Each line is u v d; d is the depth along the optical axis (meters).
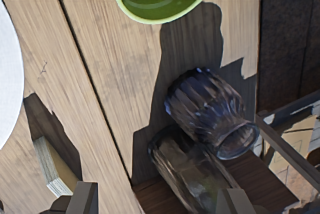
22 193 0.530
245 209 0.105
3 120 0.432
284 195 0.504
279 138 1.466
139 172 0.576
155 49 0.432
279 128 1.603
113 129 0.499
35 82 0.414
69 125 0.471
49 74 0.413
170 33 0.423
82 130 0.483
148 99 0.480
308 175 1.340
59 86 0.427
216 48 0.457
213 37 0.445
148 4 0.317
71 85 0.431
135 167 0.565
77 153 0.509
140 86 0.462
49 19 0.371
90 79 0.462
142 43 0.421
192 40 0.439
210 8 0.416
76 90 0.438
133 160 0.553
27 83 0.412
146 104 0.485
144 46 0.425
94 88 0.466
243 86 0.516
